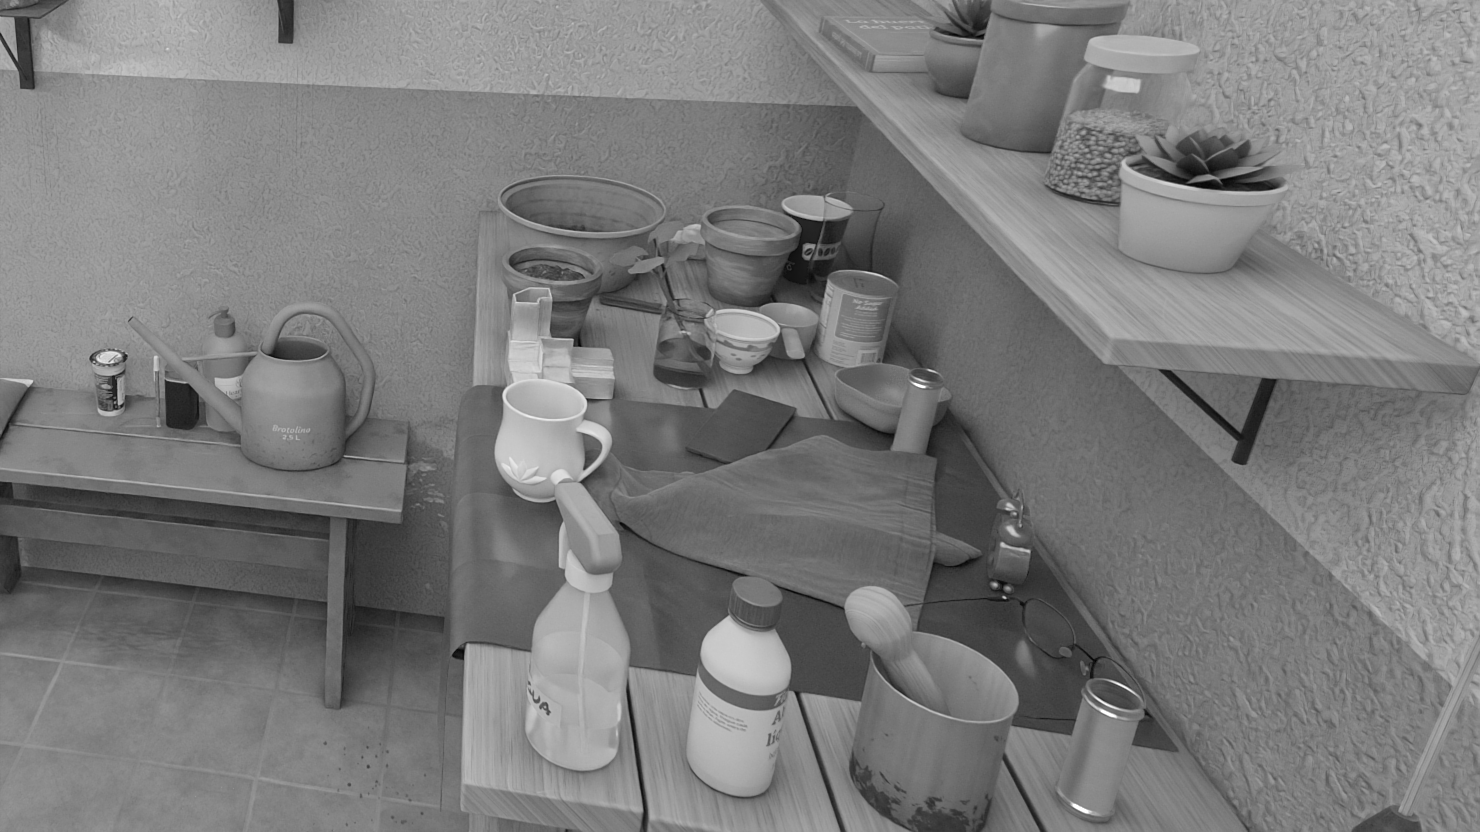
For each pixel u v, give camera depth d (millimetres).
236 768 2057
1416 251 831
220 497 2031
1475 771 780
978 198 1010
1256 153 870
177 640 2337
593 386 1464
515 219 1733
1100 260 897
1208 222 856
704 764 946
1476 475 781
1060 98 1087
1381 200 862
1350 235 885
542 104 1974
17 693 2217
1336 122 906
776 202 1966
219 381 2154
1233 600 979
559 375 1451
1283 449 933
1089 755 920
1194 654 1022
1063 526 1223
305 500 2003
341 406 2068
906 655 901
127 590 2470
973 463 1353
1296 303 834
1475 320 787
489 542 1213
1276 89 968
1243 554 970
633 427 1414
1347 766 870
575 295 1515
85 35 2075
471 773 960
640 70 1925
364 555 2375
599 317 1679
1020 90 1097
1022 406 1317
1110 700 926
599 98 1954
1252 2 1005
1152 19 1136
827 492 1279
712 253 1701
